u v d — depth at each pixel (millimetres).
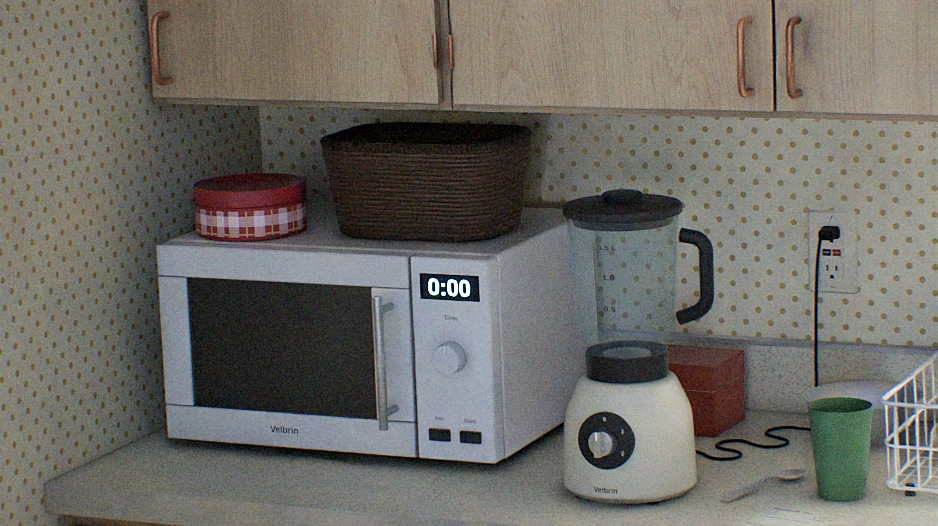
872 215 3808
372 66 3706
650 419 3441
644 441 3441
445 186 3663
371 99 3715
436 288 3609
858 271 3831
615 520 3403
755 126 3853
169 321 3785
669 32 3525
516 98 3629
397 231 3714
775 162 3851
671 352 3845
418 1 3660
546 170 3994
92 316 3766
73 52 3696
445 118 4044
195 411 3795
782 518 3380
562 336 3809
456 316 3605
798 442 3730
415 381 3658
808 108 3469
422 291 3618
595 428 3449
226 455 3777
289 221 3775
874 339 3840
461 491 3557
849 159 3807
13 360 3597
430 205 3681
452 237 3684
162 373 3942
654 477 3450
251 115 4146
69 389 3722
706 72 3515
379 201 3711
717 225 3903
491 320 3590
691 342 3931
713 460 3657
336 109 4114
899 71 3413
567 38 3584
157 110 3898
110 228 3799
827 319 3863
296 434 3737
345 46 3716
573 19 3576
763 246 3881
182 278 3764
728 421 3808
